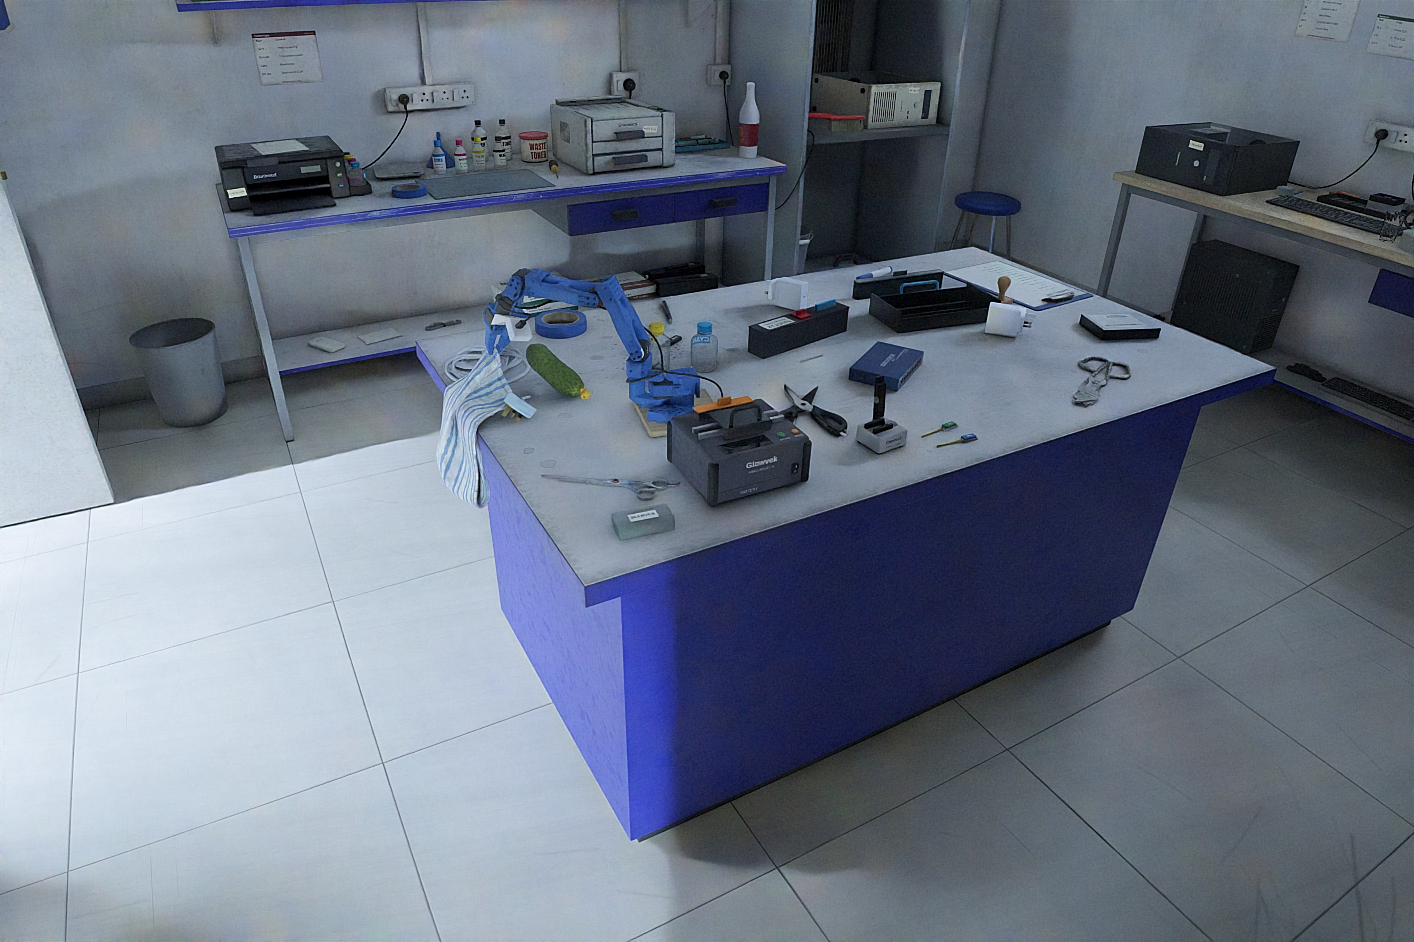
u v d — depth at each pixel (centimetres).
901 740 194.2
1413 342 312.6
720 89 385.8
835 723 179.3
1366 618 232.1
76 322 304.1
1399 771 186.7
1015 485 172.1
